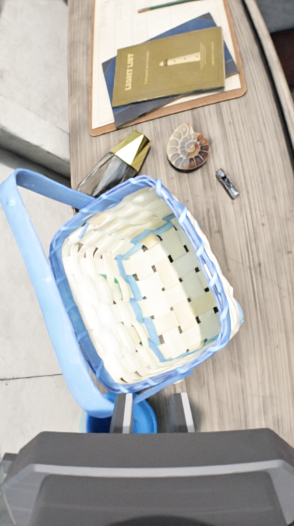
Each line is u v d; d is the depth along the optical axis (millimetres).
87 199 417
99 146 586
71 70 637
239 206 483
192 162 507
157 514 119
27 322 565
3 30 607
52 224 656
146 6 584
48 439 154
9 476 144
